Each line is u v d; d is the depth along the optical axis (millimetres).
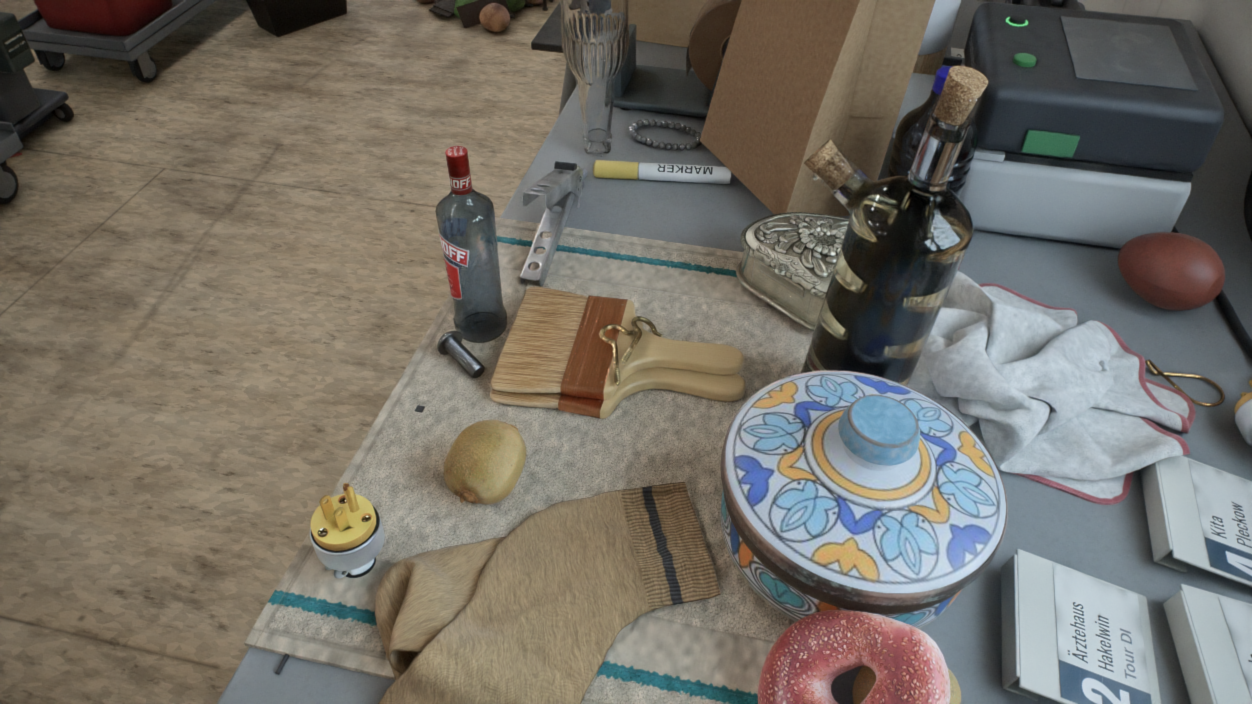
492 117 2671
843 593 467
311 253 2190
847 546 473
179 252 2189
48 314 2022
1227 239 812
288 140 2569
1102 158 740
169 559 1562
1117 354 691
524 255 782
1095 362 657
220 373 1891
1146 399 660
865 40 735
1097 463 603
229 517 1626
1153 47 771
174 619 1479
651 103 963
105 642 1449
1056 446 623
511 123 2646
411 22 3143
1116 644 517
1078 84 724
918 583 466
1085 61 751
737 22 826
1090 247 802
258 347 1949
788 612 508
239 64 2905
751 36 807
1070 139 732
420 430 636
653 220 827
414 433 634
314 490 1672
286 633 522
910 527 480
